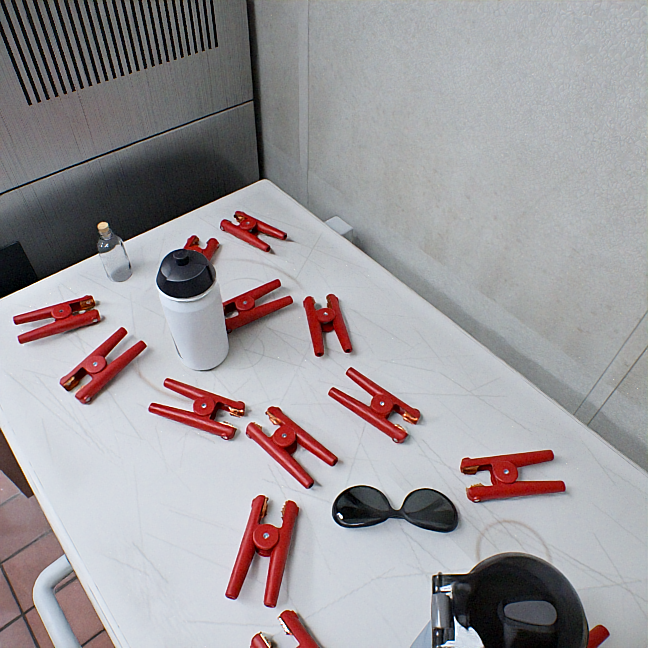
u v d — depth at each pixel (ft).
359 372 2.361
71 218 3.161
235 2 3.012
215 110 3.366
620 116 1.864
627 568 1.911
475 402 2.363
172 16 2.829
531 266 2.511
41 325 2.592
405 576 1.884
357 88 2.826
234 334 2.583
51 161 2.876
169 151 3.328
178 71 3.044
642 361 2.286
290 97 3.323
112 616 1.777
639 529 2.005
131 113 3.013
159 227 3.087
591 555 1.940
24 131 2.689
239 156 3.720
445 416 2.313
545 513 2.042
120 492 2.059
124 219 3.412
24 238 3.038
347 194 3.363
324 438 2.233
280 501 2.053
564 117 2.028
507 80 2.136
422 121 2.592
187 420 2.195
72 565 1.905
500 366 2.493
